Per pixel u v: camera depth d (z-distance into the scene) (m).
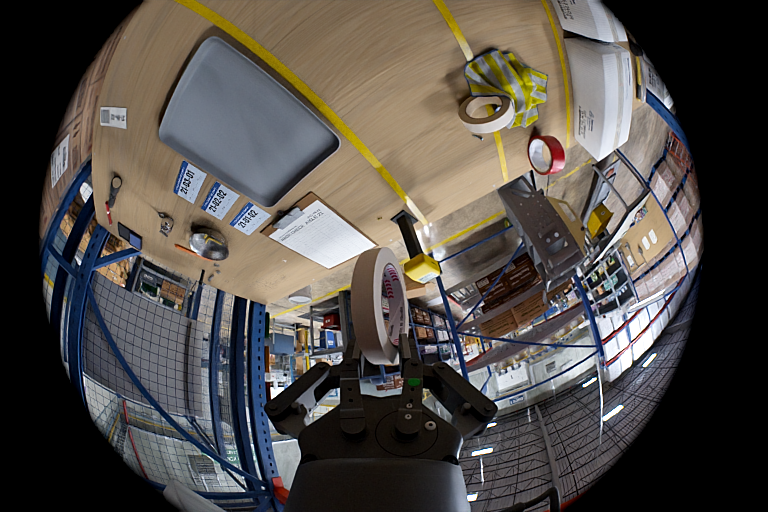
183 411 0.452
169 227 0.435
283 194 0.463
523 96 0.277
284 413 0.082
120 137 0.186
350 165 0.454
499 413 11.134
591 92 0.197
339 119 0.360
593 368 7.490
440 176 0.512
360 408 0.085
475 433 0.075
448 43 0.242
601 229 2.138
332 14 0.189
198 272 0.706
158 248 0.535
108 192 0.264
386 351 0.146
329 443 0.065
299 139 0.377
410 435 0.066
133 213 0.375
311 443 0.064
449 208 0.618
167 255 0.579
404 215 0.608
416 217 0.633
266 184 0.449
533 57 0.229
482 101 0.325
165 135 0.256
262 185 0.448
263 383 0.787
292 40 0.216
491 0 0.141
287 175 0.442
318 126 0.362
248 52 0.209
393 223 0.641
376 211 0.588
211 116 0.280
